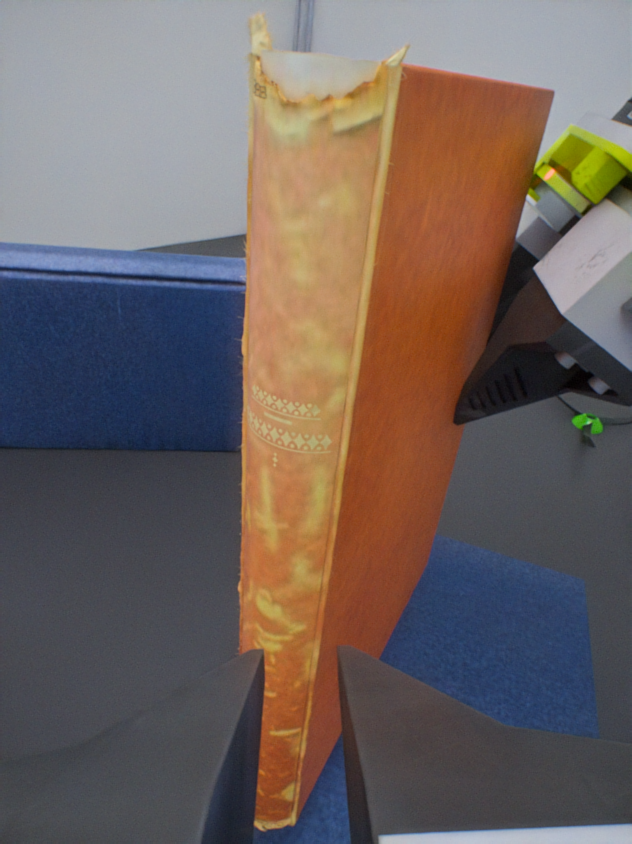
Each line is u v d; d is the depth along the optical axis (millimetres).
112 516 407
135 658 321
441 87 88
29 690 300
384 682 78
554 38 593
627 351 152
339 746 256
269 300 90
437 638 308
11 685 302
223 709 69
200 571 376
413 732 60
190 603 355
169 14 708
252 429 107
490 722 62
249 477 115
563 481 498
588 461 527
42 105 665
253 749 80
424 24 695
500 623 320
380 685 77
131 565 374
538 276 172
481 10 639
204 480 448
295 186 79
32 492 417
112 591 356
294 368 94
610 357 154
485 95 110
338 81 72
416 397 143
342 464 106
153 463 458
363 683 78
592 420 568
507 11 619
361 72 72
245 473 120
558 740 57
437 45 692
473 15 647
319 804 236
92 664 316
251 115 84
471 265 151
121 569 370
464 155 111
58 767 54
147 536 395
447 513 448
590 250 154
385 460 135
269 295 90
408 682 78
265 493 111
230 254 868
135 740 60
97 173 746
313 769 187
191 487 440
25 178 692
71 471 440
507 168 152
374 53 762
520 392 191
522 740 57
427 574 344
